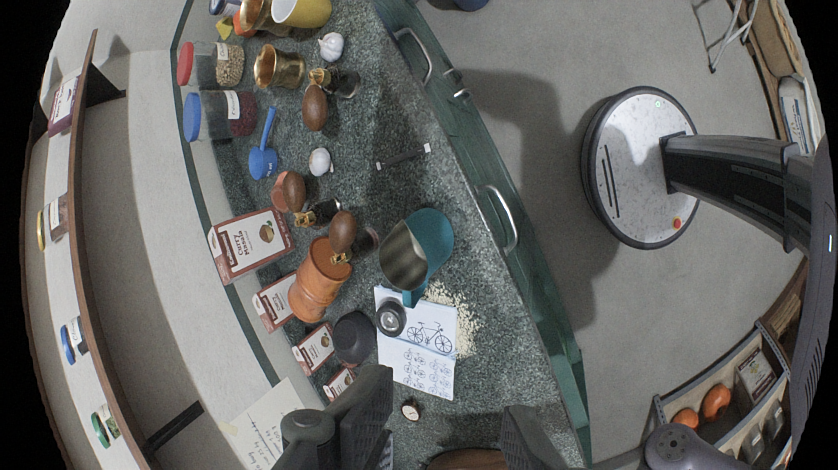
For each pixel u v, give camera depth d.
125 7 0.220
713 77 0.651
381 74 0.441
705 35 0.605
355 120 0.484
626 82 0.888
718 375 0.804
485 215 0.441
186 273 0.468
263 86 0.457
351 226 0.404
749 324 0.728
